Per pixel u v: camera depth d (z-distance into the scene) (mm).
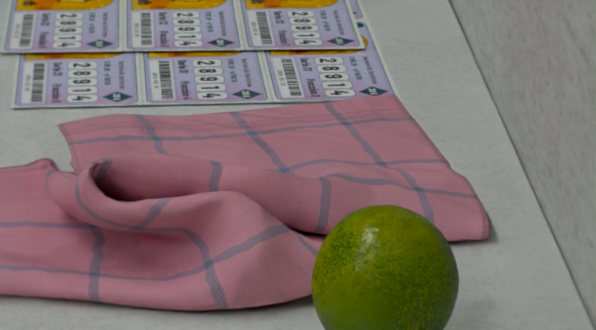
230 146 748
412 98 819
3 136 768
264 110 796
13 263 643
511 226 703
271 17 908
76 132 751
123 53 860
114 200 638
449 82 838
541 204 724
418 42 885
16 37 872
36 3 917
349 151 750
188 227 646
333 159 735
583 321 635
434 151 761
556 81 693
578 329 630
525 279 663
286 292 631
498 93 814
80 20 897
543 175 719
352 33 890
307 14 914
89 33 880
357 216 589
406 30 900
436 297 579
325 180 675
